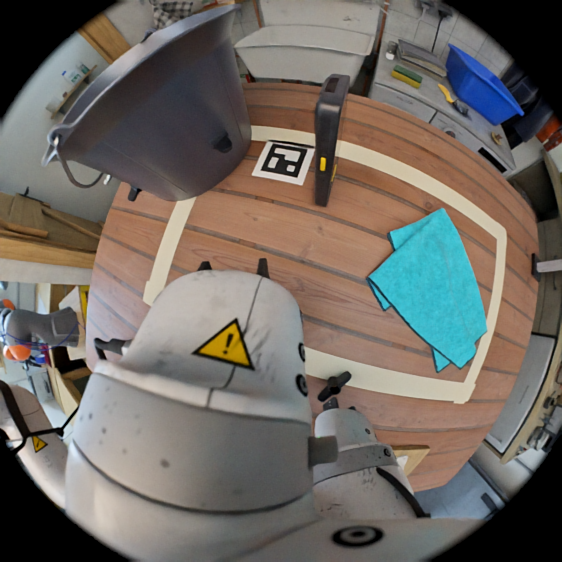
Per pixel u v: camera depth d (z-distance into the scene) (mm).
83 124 56
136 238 291
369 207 241
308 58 377
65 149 63
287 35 413
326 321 241
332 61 363
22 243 203
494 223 203
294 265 250
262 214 260
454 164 221
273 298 68
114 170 142
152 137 124
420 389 213
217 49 83
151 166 162
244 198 265
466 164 216
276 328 59
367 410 223
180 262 273
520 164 344
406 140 236
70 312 561
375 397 224
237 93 160
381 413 220
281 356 52
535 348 239
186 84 95
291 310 70
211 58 87
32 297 615
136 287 284
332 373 235
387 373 224
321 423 139
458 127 278
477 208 211
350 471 79
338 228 245
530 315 169
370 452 90
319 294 244
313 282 246
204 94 119
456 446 179
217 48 81
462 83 176
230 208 267
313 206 251
